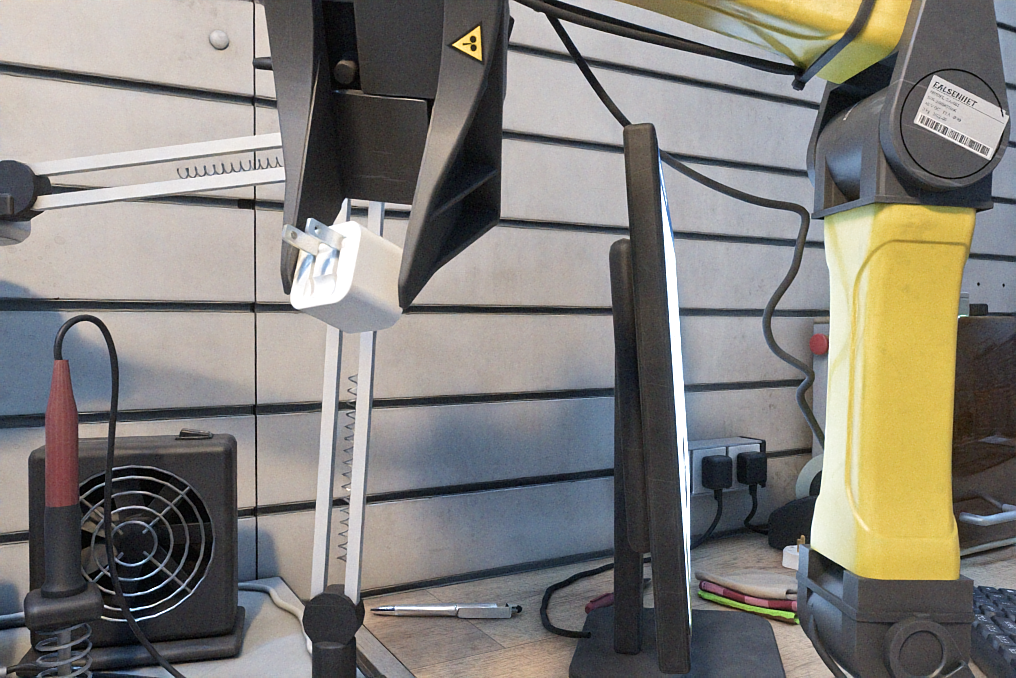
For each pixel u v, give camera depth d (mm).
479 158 339
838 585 439
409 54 322
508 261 912
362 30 320
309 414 804
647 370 438
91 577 620
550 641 727
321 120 322
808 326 1153
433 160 301
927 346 415
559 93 941
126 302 731
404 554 856
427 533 869
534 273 929
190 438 612
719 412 1073
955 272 412
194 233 748
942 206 404
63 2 693
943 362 416
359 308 291
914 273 411
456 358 882
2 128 673
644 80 1002
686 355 1043
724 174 1070
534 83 924
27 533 696
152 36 728
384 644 720
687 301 1042
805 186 1145
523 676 655
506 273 911
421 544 866
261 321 780
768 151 1109
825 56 422
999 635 677
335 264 294
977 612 740
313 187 319
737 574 884
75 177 700
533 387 931
